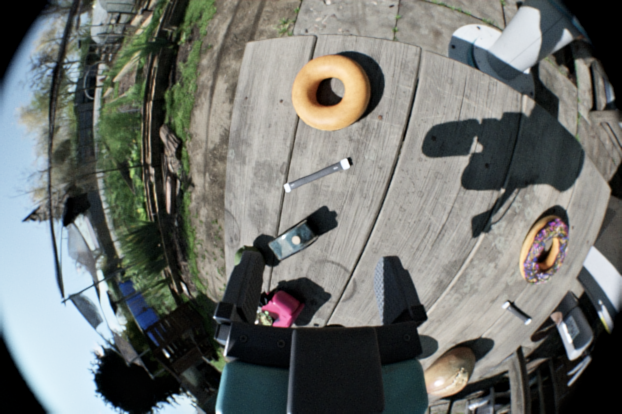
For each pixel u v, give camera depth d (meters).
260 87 0.278
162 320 2.685
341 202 0.272
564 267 0.093
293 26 0.881
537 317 0.127
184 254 2.540
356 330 0.060
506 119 0.129
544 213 0.120
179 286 3.113
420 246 0.233
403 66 0.176
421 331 0.262
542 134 0.099
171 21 1.214
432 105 0.177
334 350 0.054
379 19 0.659
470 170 0.175
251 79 0.281
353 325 0.330
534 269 0.119
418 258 0.238
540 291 0.127
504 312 0.175
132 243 2.108
